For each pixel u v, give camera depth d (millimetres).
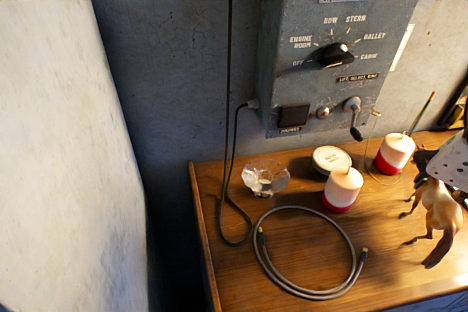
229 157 833
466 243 659
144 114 680
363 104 635
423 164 589
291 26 484
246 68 655
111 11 524
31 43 235
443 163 535
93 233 317
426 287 591
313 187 762
